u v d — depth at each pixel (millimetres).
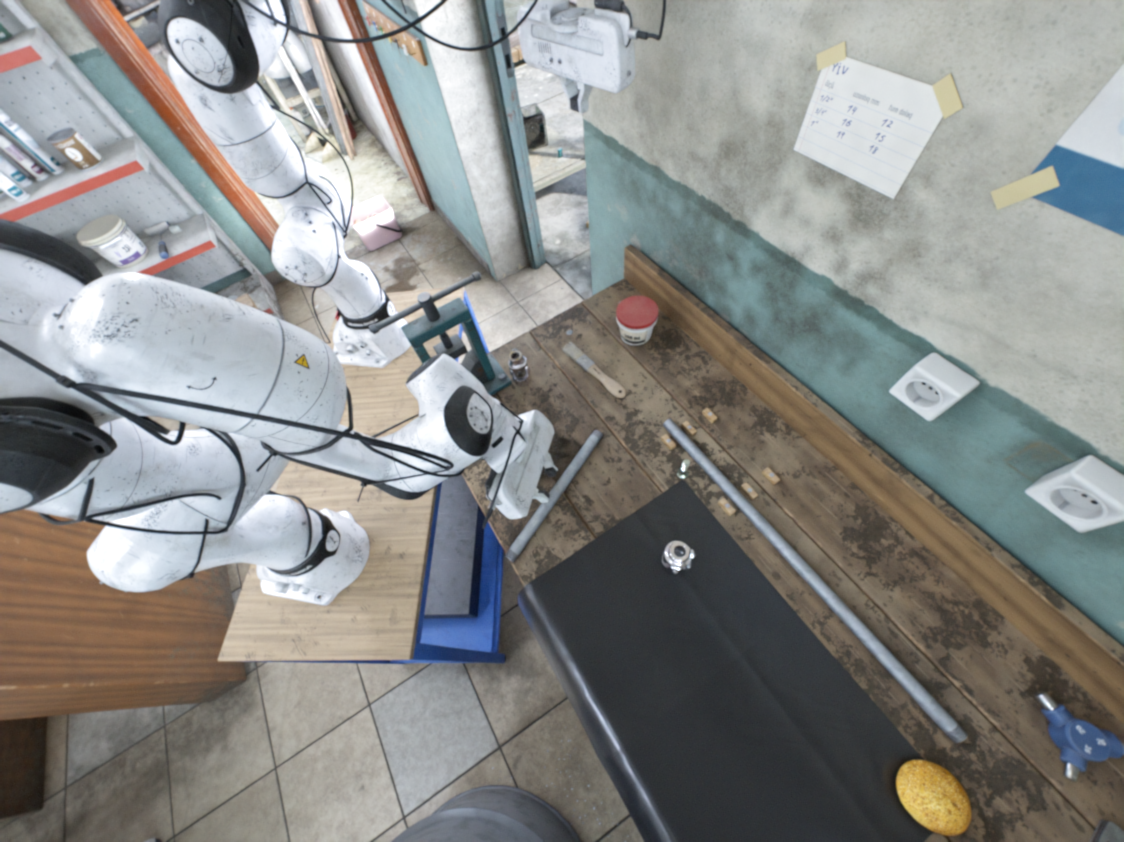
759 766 578
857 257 567
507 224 2153
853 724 587
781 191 613
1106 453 448
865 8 430
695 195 760
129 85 1768
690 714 615
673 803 567
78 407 288
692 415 859
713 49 590
